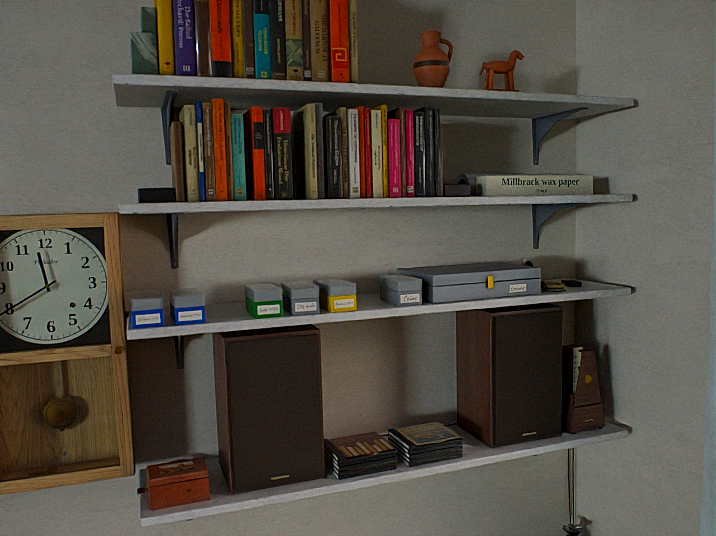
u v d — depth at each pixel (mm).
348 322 1601
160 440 1462
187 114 1194
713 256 1360
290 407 1327
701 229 1409
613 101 1515
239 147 1236
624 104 1528
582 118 1766
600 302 1740
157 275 1430
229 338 1278
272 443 1319
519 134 1729
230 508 1269
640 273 1593
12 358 1246
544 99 1446
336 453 1388
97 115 1358
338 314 1315
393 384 1659
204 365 1484
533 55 1724
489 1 1664
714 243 1356
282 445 1327
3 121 1295
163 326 1202
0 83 1287
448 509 1751
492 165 1708
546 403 1555
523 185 1511
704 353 1419
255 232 1499
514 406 1525
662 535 1563
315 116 1283
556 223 1796
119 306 1309
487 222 1717
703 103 1383
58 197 1345
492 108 1539
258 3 1222
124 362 1321
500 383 1506
